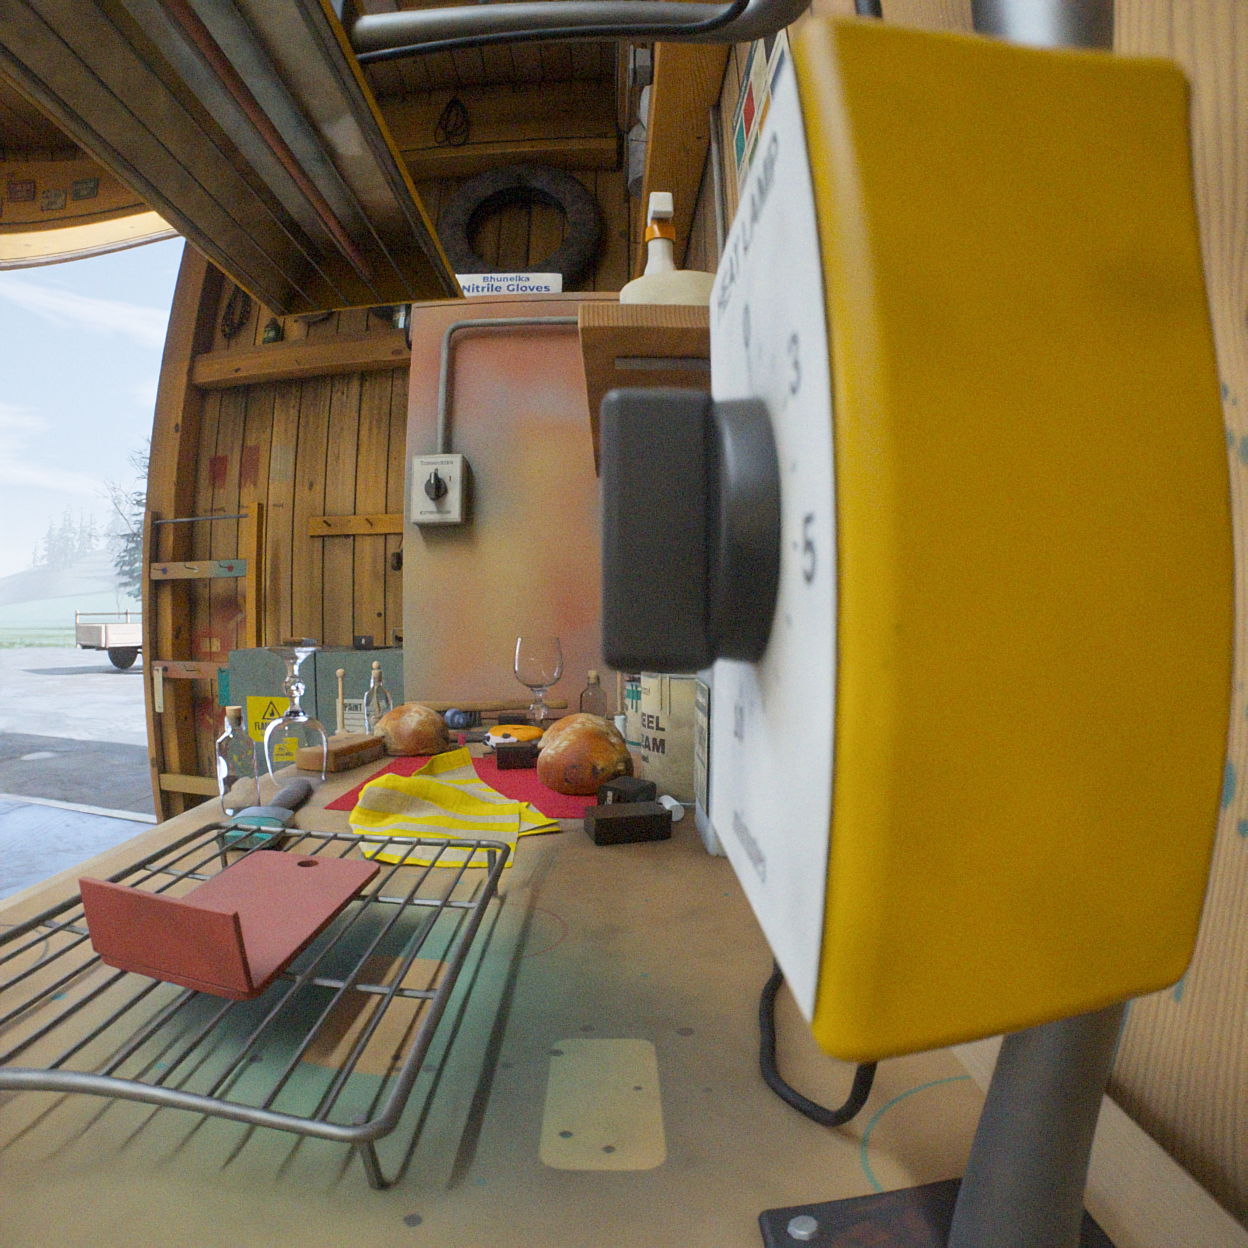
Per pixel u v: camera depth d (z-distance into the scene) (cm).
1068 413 6.6
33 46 20.2
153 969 22.5
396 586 293.5
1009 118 6.5
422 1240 15.3
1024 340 6.6
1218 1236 14.7
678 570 10.7
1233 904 17.9
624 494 10.7
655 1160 20.0
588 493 125.3
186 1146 17.6
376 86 275.9
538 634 125.8
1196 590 6.7
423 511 120.2
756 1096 23.8
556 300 124.4
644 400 10.7
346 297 46.7
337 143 32.1
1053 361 6.6
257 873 35.4
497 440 124.7
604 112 269.7
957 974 6.7
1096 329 6.6
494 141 268.1
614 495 10.7
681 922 41.7
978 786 6.7
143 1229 14.7
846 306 6.7
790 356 8.5
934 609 6.6
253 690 231.5
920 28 6.5
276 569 292.0
